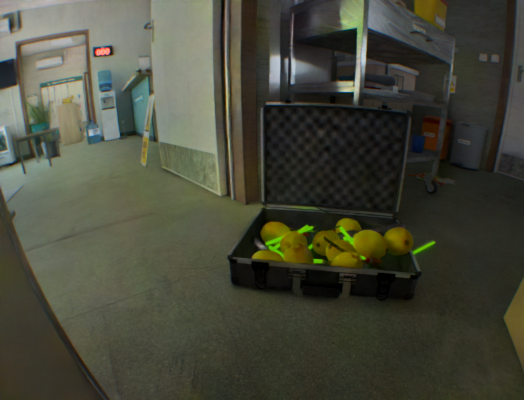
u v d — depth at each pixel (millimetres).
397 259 811
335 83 917
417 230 1023
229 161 1173
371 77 996
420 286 711
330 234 786
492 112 2088
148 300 633
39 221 1080
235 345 530
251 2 795
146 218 1078
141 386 427
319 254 804
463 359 492
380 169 859
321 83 968
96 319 559
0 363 111
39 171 2377
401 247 682
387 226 824
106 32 3662
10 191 1690
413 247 902
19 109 3304
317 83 984
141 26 3996
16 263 183
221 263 790
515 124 2010
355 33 819
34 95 5599
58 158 3139
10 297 154
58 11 2879
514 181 2082
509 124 2056
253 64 930
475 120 2251
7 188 1830
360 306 641
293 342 543
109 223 1037
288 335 559
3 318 134
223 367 481
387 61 1293
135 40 4079
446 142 2410
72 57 5814
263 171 897
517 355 486
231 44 909
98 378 426
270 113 819
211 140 1180
